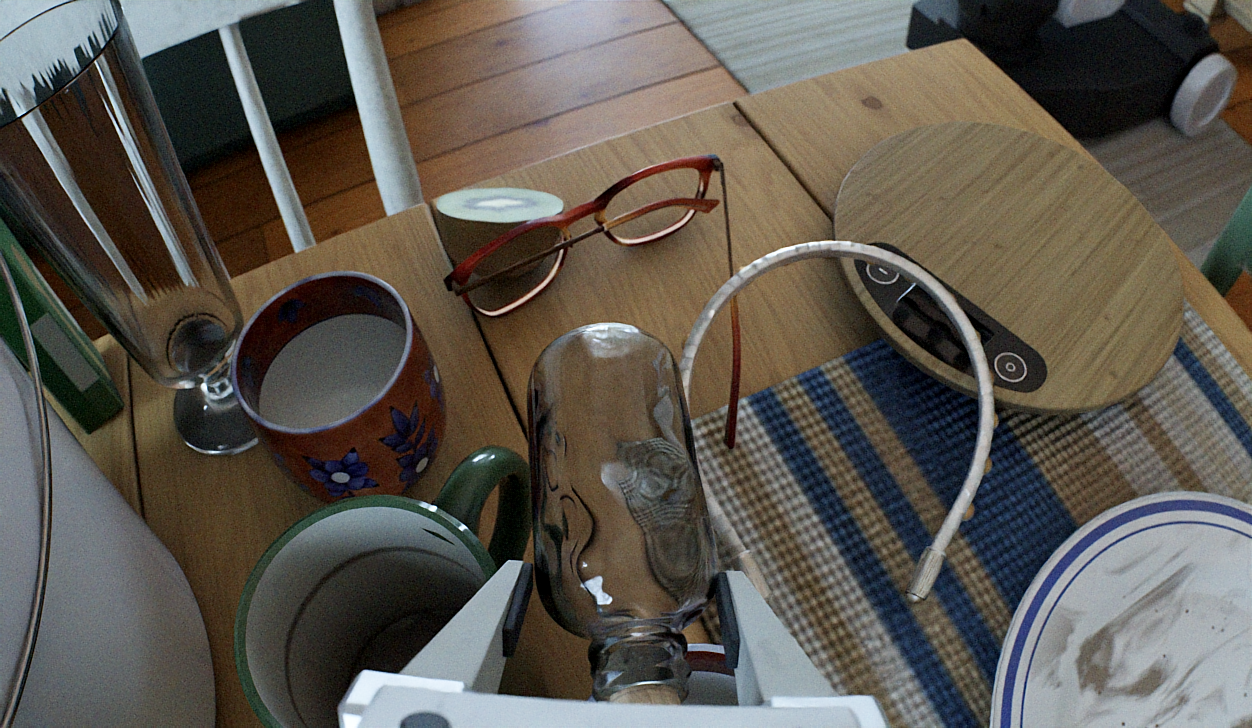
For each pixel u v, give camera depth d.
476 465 0.260
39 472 0.200
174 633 0.271
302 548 0.246
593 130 1.618
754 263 0.356
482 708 0.098
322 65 1.526
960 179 0.406
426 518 0.244
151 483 0.356
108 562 0.232
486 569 0.233
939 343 0.349
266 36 1.422
